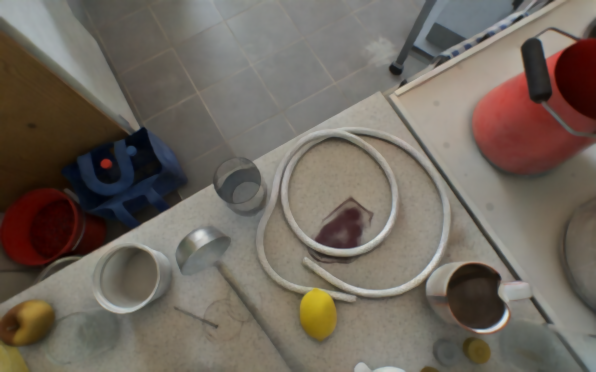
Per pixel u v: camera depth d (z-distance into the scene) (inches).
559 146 17.20
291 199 21.04
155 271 20.07
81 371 18.92
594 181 21.00
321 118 60.54
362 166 21.47
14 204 47.58
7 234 47.08
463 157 21.50
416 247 20.23
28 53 31.20
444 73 22.92
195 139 60.01
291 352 18.27
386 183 21.18
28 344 18.14
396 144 21.51
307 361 18.86
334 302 19.58
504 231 20.36
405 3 66.03
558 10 23.94
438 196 20.94
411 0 66.17
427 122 22.10
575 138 16.42
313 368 18.77
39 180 48.37
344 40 64.26
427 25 54.76
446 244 19.79
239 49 64.17
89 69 45.25
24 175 45.67
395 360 18.79
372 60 63.15
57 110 38.75
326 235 20.47
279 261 20.18
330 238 20.44
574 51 17.21
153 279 19.97
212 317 19.47
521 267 19.85
